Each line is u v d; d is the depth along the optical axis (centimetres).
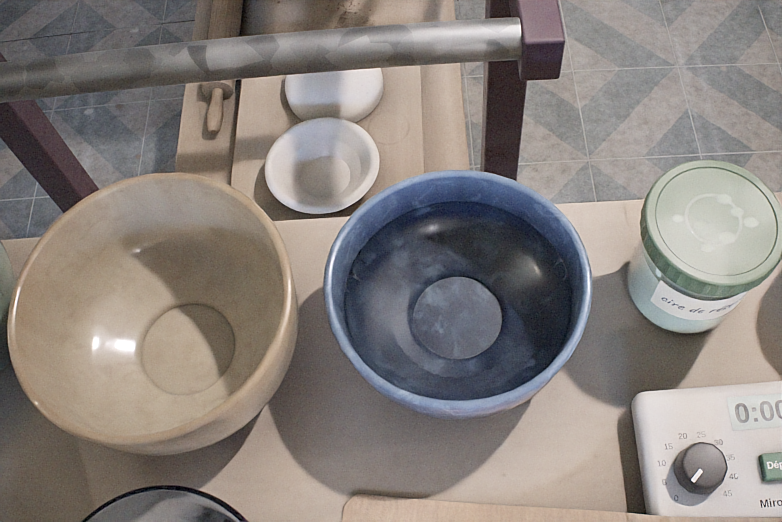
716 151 151.4
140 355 45.9
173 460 43.7
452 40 60.1
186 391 44.9
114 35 174.0
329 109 125.6
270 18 145.2
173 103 164.0
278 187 117.3
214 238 46.5
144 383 44.7
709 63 161.1
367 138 120.3
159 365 45.7
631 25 166.6
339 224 49.8
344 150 123.2
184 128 135.0
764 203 40.0
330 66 61.3
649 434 41.0
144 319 46.5
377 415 44.3
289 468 43.2
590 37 165.6
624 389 44.1
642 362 44.8
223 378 44.6
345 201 115.6
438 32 60.2
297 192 120.1
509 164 92.2
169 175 42.8
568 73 161.6
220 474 43.3
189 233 46.6
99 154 159.4
